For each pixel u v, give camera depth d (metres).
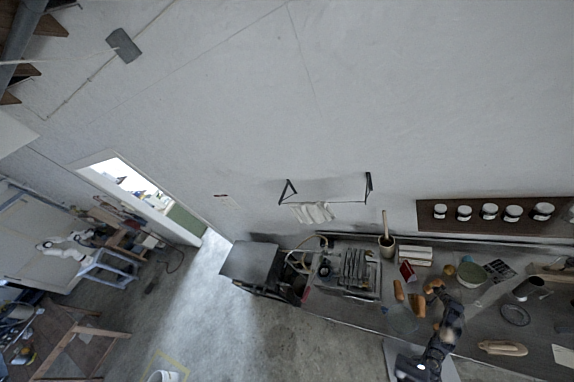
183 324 2.914
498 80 0.628
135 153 1.662
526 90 0.627
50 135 1.849
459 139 0.808
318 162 1.139
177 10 0.728
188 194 2.023
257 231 2.302
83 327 2.698
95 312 3.758
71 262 4.843
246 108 0.985
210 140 1.256
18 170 3.185
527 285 0.978
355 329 2.031
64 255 3.273
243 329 2.504
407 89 0.719
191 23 0.749
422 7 0.550
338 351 1.974
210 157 1.402
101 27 0.864
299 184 1.356
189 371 2.448
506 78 0.618
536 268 1.078
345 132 0.933
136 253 4.315
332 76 0.756
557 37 0.524
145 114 1.235
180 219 3.688
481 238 1.262
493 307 1.111
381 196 1.216
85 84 1.164
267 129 1.053
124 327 3.356
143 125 1.329
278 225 1.998
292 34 0.686
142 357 2.845
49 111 1.524
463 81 0.655
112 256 5.079
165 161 1.626
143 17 0.781
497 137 0.761
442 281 1.236
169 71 0.942
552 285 1.072
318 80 0.782
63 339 2.505
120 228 3.909
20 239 4.199
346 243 1.716
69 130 1.671
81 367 2.904
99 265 3.473
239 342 2.423
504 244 1.196
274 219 1.913
